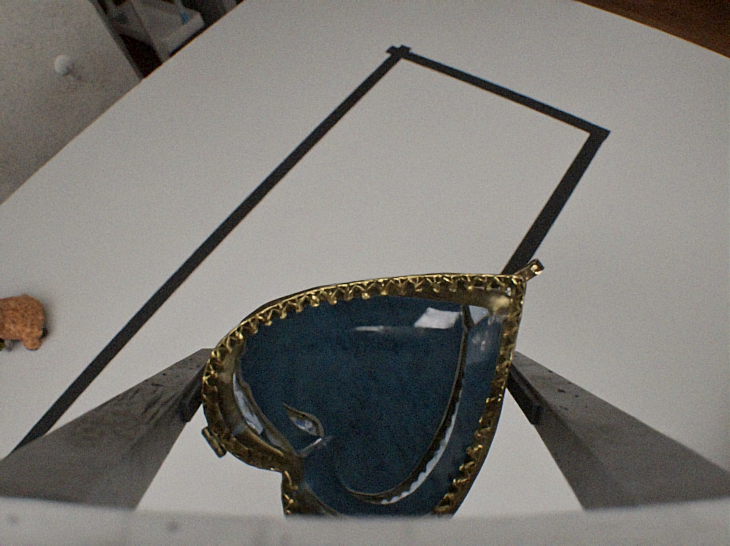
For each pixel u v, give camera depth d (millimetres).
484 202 565
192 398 105
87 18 751
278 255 560
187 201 618
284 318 111
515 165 588
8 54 671
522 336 480
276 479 438
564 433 91
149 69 1582
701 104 609
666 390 435
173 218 606
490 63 687
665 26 1724
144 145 682
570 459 87
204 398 110
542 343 474
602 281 499
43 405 498
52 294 570
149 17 1365
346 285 114
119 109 732
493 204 563
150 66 1579
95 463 73
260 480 439
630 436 84
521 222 546
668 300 479
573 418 92
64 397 500
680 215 527
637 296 486
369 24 765
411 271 531
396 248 547
